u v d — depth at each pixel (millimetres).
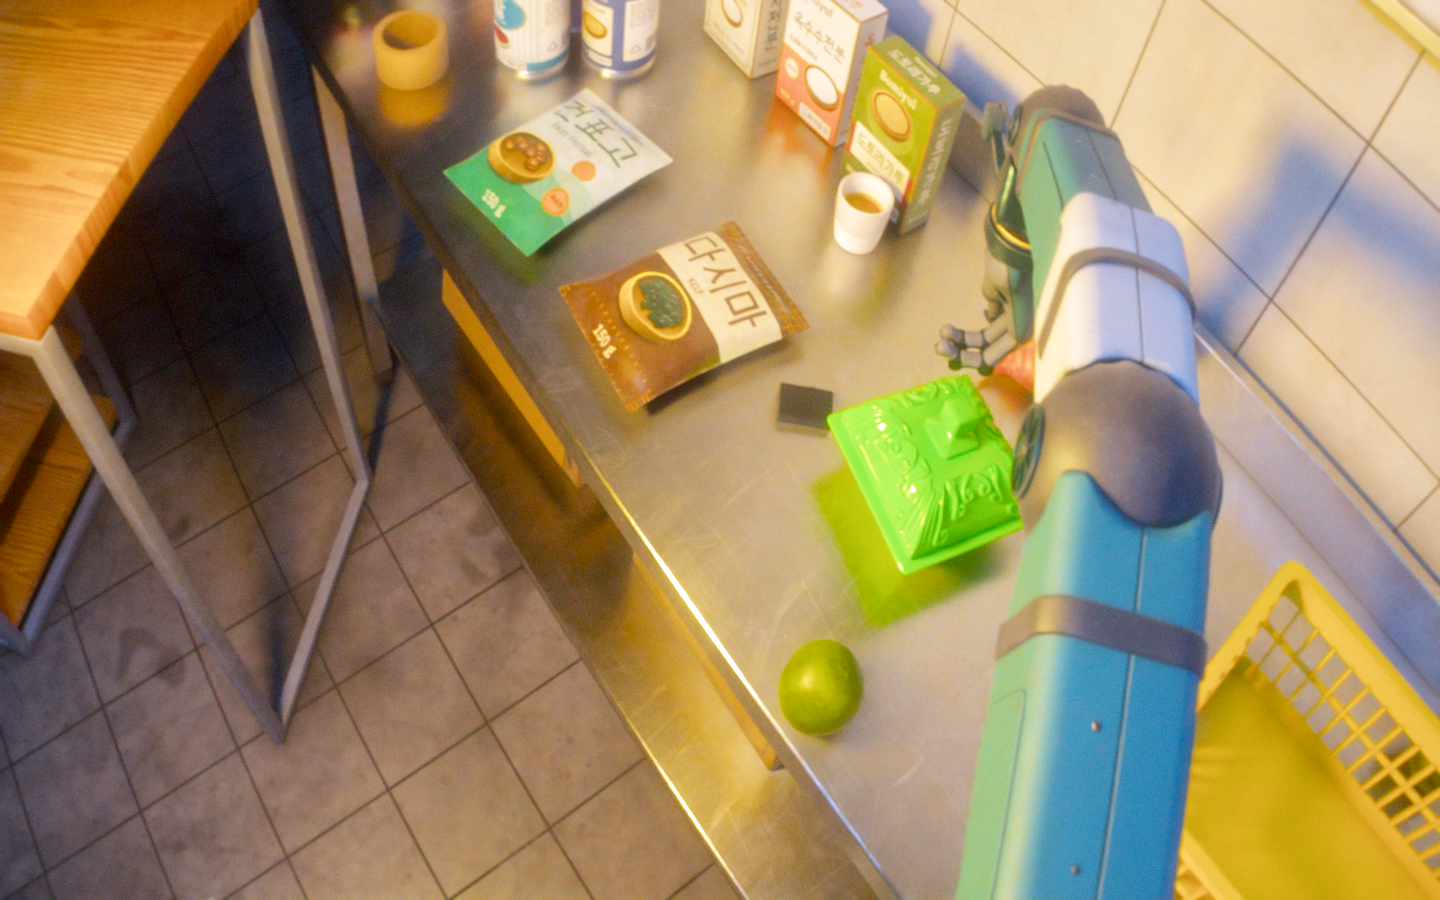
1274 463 1018
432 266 1890
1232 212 984
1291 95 871
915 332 1098
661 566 916
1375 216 846
